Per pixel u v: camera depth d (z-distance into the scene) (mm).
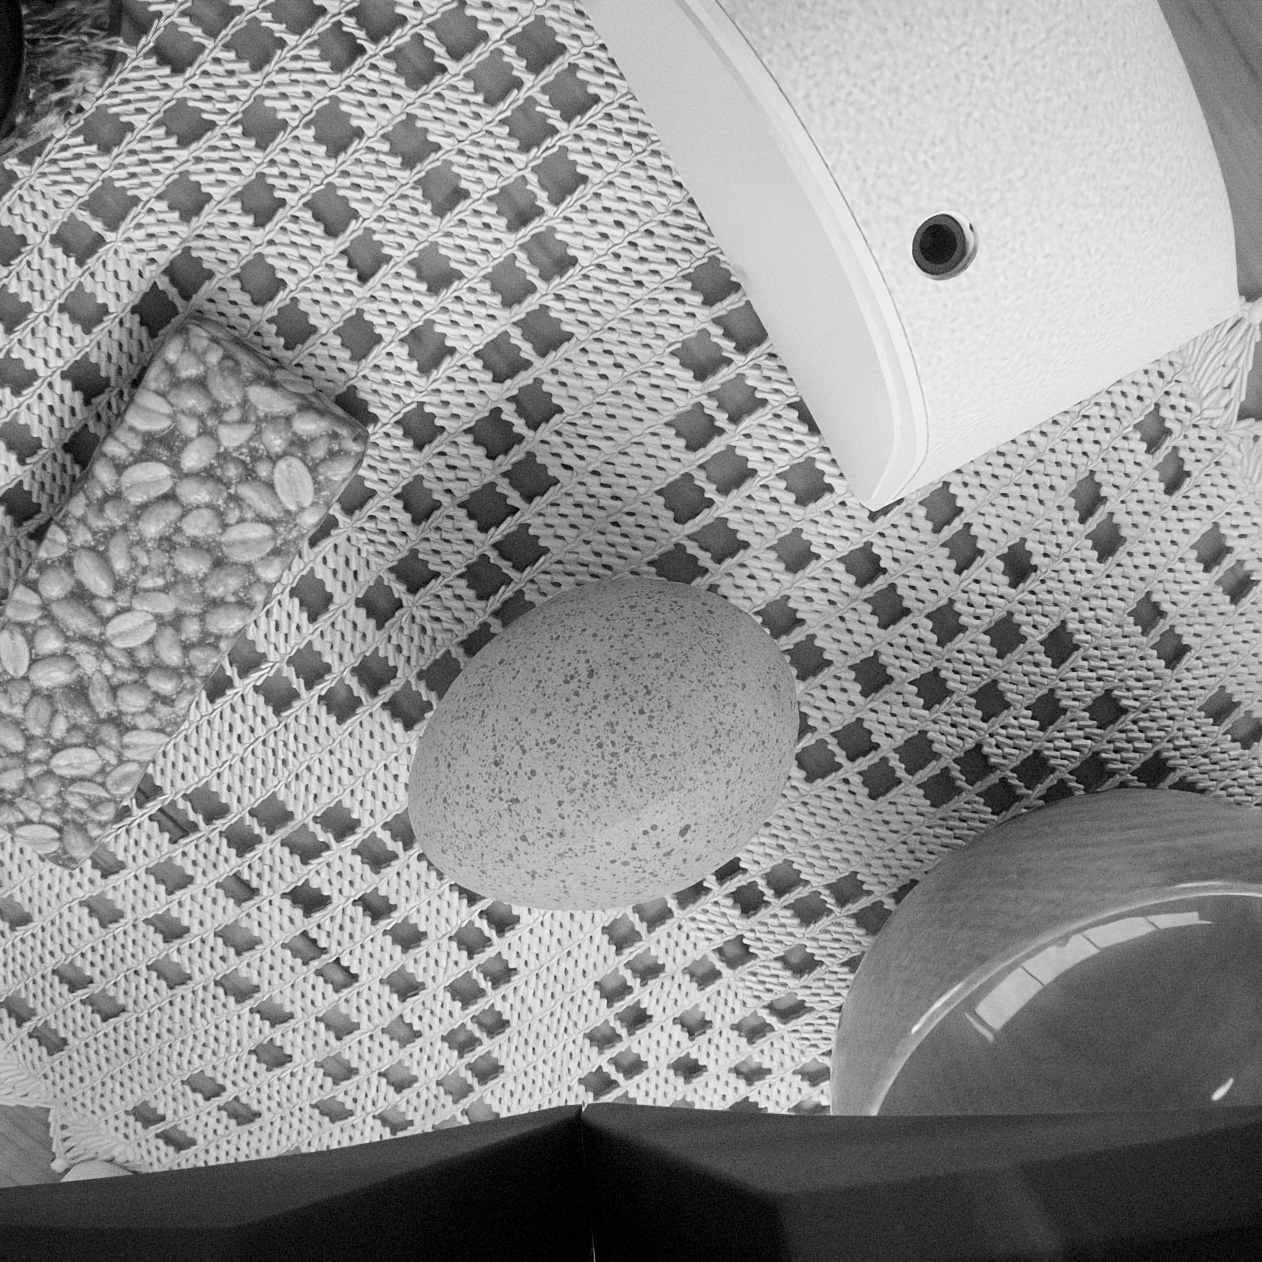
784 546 316
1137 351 264
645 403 299
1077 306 226
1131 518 313
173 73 269
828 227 211
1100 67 210
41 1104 369
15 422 297
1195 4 271
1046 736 334
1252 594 322
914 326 217
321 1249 55
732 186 245
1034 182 209
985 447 279
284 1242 51
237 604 297
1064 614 322
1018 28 202
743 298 291
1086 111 209
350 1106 371
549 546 311
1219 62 275
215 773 329
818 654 326
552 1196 95
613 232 284
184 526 290
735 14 201
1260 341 300
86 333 289
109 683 303
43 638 298
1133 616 326
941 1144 57
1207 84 277
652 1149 73
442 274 289
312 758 328
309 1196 57
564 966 355
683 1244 66
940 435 241
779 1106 376
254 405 280
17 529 304
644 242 286
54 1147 376
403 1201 65
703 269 291
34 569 293
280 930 347
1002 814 342
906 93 201
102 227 279
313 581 314
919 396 229
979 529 313
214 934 349
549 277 290
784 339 278
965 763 339
